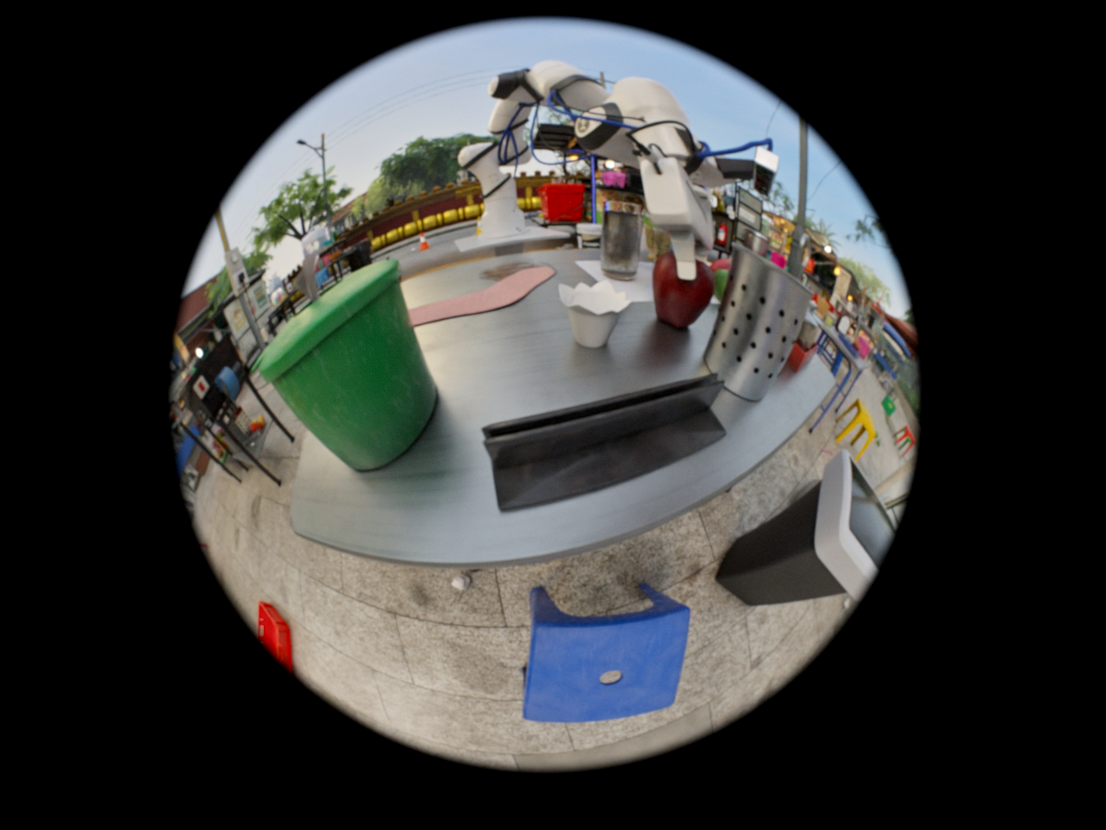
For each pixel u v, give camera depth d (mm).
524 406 176
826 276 2249
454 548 106
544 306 287
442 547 105
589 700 80
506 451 122
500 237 643
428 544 106
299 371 67
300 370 67
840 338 337
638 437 145
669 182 102
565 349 222
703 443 136
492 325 261
